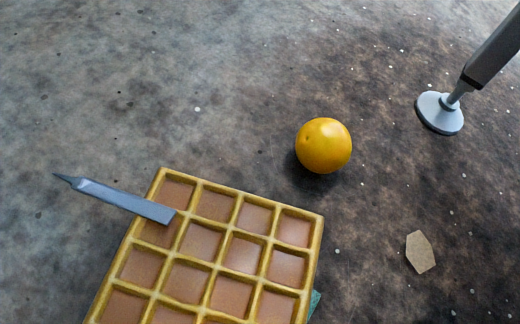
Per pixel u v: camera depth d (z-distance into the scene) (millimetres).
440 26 671
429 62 608
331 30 599
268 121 482
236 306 298
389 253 421
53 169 396
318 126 410
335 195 446
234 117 475
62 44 484
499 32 408
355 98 532
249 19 575
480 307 407
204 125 461
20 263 343
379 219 440
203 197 351
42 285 338
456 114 528
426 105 533
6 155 393
